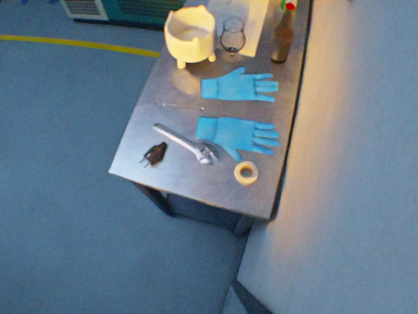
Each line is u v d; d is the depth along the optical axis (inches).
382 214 7.79
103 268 60.17
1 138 71.89
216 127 33.34
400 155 7.54
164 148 32.83
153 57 78.28
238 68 35.96
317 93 23.93
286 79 35.45
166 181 31.58
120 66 77.74
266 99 34.37
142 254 61.22
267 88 34.85
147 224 63.44
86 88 75.82
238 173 30.88
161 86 35.54
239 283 43.65
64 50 81.20
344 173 12.53
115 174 32.03
